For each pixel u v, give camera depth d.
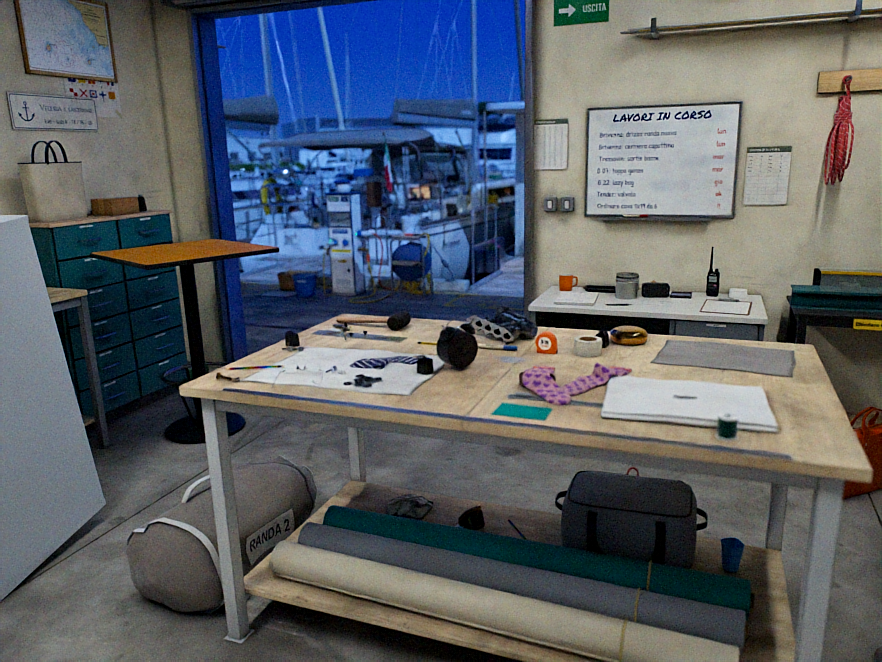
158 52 4.820
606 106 3.835
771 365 2.107
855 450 1.513
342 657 2.204
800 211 3.611
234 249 3.820
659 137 3.754
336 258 7.862
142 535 2.458
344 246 7.791
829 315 3.250
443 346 2.116
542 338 2.285
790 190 3.604
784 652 1.942
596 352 2.245
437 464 3.556
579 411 1.781
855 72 3.360
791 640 1.988
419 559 2.270
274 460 2.976
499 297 7.611
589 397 1.880
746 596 2.044
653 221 3.889
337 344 2.476
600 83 3.818
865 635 2.241
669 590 2.117
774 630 2.031
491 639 2.024
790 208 3.624
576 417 1.742
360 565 2.218
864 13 3.251
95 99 4.379
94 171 4.410
